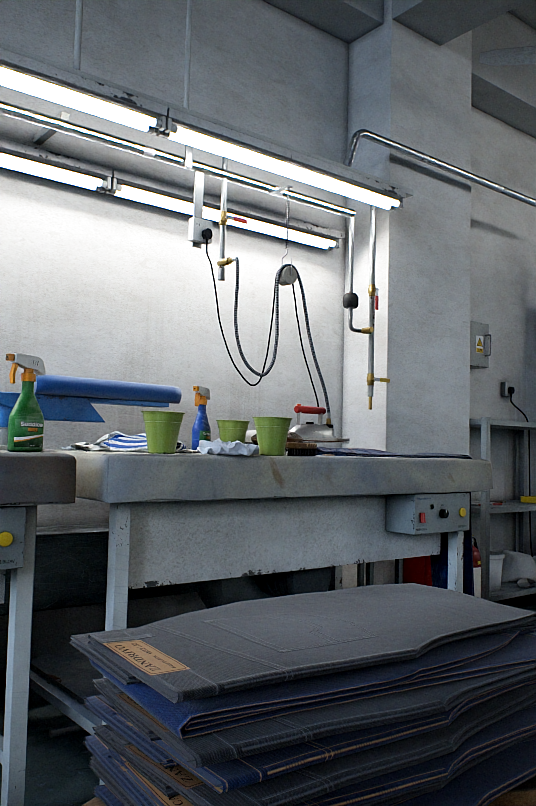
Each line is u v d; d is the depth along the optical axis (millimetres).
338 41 3771
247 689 669
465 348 3856
